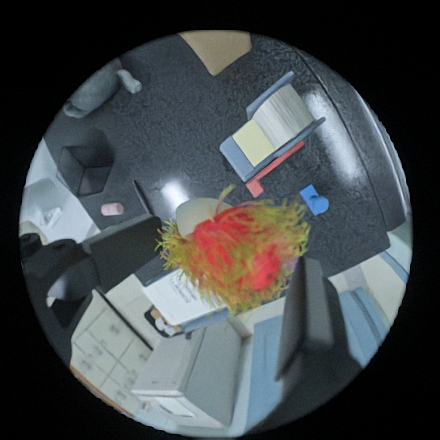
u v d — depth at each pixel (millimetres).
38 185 518
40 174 572
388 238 295
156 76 288
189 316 469
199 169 336
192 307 453
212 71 253
